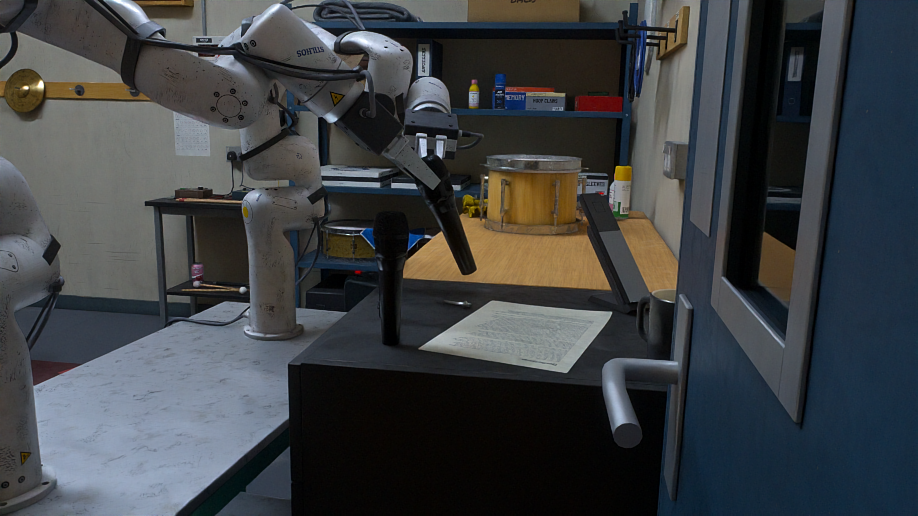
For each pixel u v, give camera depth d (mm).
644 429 875
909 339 201
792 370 292
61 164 4213
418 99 1189
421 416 919
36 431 899
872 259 228
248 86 846
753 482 353
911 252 202
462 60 3731
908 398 200
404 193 3426
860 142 243
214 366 1354
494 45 3690
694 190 562
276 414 1147
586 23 3148
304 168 1532
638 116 3149
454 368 922
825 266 270
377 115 925
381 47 1206
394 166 3896
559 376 902
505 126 3760
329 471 956
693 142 586
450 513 939
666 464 606
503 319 1145
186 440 1051
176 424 1103
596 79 3642
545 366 935
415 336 1050
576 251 1735
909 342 201
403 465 936
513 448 907
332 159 3944
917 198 201
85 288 4346
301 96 908
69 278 4351
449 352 982
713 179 488
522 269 1520
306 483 965
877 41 233
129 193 4179
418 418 920
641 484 889
